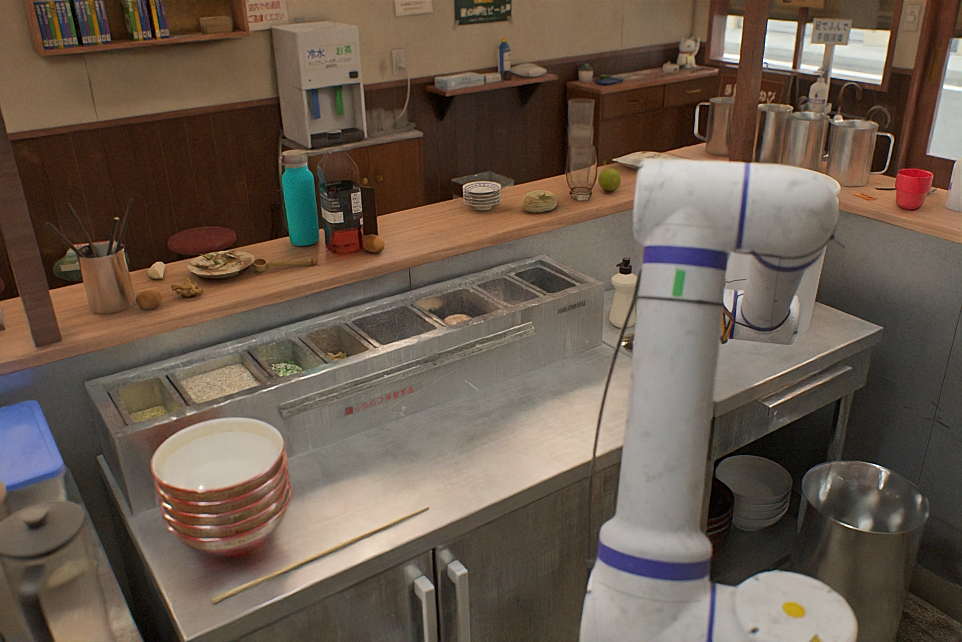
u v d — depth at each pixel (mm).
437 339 1752
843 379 2029
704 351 1163
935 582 2314
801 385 1965
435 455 1651
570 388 1870
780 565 2291
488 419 1763
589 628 1168
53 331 1553
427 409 1804
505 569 1604
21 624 1277
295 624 1355
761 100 4602
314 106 3912
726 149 2621
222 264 1829
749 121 2442
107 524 1752
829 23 4143
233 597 1318
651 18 5180
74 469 1671
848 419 2225
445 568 1508
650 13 5161
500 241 2055
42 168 3576
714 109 2595
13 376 1545
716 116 2596
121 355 1645
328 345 1834
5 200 1434
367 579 1413
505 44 4544
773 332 1665
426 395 1788
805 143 2371
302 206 1943
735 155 2495
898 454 2309
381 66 4285
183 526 1305
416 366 1732
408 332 1927
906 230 2121
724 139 2609
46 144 3553
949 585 2281
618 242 2317
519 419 1760
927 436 2223
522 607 1675
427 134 4574
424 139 4575
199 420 1509
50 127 3539
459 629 1537
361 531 1452
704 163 1176
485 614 1617
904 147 4472
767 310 1508
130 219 3852
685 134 5294
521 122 4900
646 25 5177
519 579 1639
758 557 2286
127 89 3655
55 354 1554
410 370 1723
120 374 1630
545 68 4862
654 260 1180
